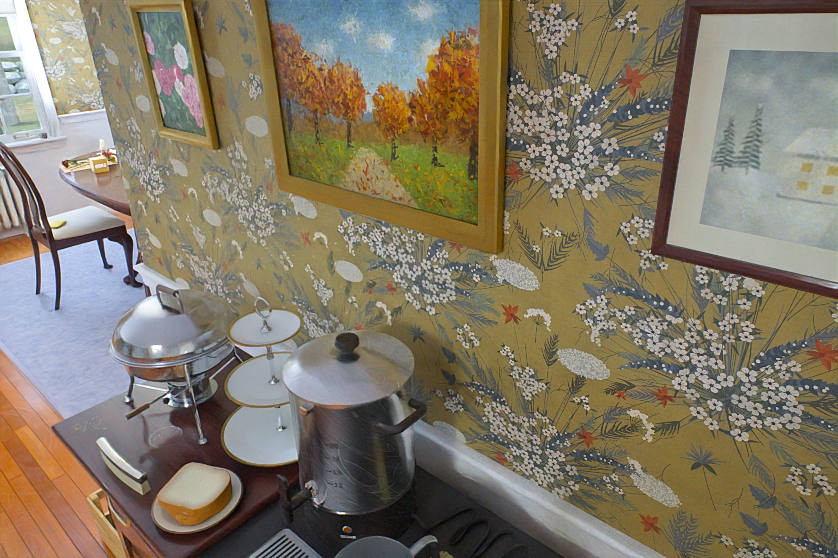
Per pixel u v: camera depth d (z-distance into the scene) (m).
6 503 2.246
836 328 0.668
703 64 0.649
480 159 0.896
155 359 1.183
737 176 0.668
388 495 0.992
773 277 0.673
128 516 1.088
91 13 1.661
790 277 0.664
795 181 0.631
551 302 0.925
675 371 0.822
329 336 1.026
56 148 4.951
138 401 1.394
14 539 2.093
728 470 0.819
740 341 0.746
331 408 0.888
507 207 0.920
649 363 0.845
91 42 1.725
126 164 1.856
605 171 0.791
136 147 1.763
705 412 0.812
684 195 0.716
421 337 1.169
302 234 1.327
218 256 1.644
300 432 0.952
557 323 0.931
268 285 1.510
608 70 0.742
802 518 0.771
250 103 1.290
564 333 0.928
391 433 0.888
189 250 1.759
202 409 1.361
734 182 0.672
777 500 0.785
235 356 1.462
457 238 0.979
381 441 0.936
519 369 1.020
